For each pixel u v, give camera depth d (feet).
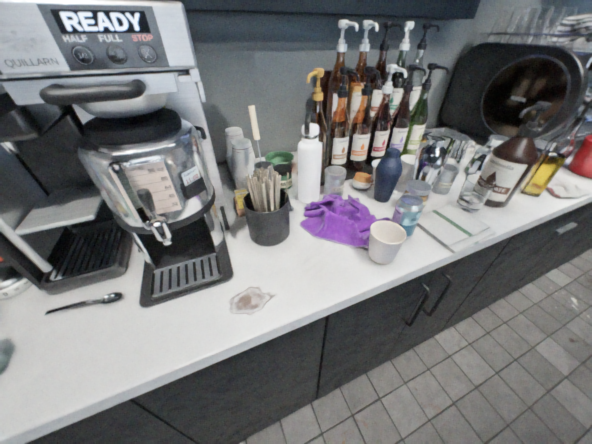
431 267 1.993
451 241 2.080
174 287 1.672
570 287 5.294
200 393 1.836
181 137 1.405
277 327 1.522
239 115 3.098
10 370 1.312
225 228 2.238
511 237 2.754
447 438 3.317
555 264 5.033
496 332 4.499
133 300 1.662
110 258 1.826
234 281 1.793
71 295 1.689
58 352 1.389
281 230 2.019
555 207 2.566
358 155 2.965
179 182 1.452
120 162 1.184
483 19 3.733
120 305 1.631
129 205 1.351
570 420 3.467
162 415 1.794
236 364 1.800
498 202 2.495
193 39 2.485
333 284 1.775
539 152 3.030
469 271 2.820
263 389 2.326
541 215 2.453
